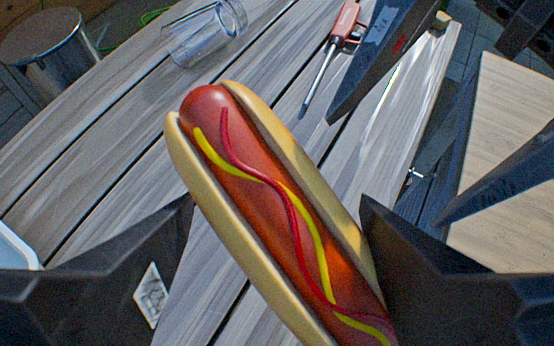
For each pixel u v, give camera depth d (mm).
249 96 110
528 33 94
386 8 104
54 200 318
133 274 81
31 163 343
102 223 306
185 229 115
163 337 252
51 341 51
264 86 411
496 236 287
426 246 85
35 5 1543
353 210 318
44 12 893
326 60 419
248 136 107
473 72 451
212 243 298
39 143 359
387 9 103
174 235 106
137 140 362
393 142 365
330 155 354
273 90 407
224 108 105
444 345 71
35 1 1530
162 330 255
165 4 2002
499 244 282
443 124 550
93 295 65
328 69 431
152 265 91
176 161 105
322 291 106
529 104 384
